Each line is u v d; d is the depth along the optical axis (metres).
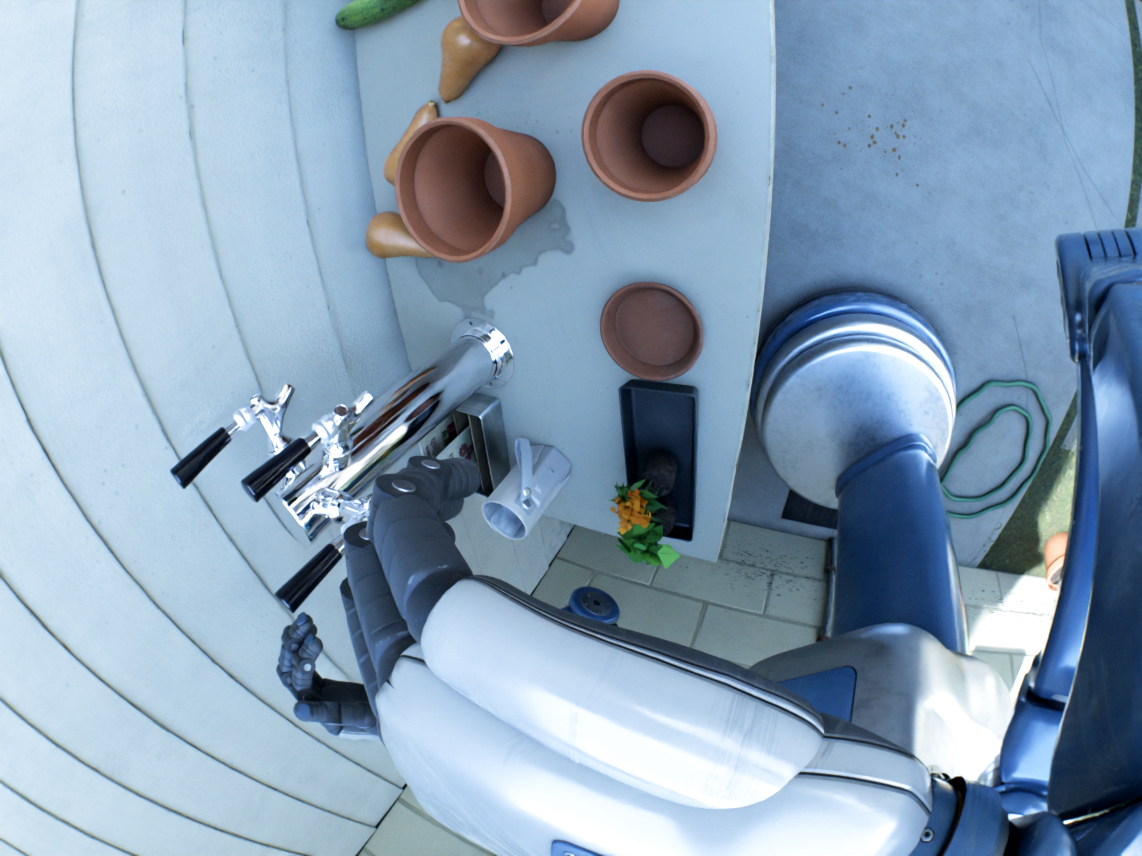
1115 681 0.050
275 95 0.404
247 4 0.298
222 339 0.446
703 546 0.709
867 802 0.053
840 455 1.083
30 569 0.196
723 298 0.488
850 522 0.945
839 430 1.050
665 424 0.607
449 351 0.601
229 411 0.474
